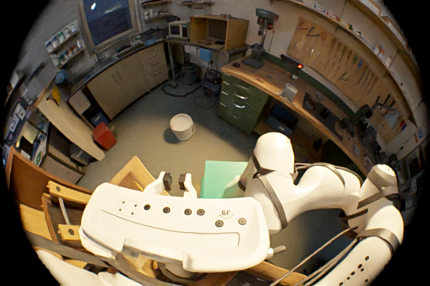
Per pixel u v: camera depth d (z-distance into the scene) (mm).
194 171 1306
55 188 127
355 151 610
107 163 1222
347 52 513
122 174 492
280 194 190
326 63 782
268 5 728
